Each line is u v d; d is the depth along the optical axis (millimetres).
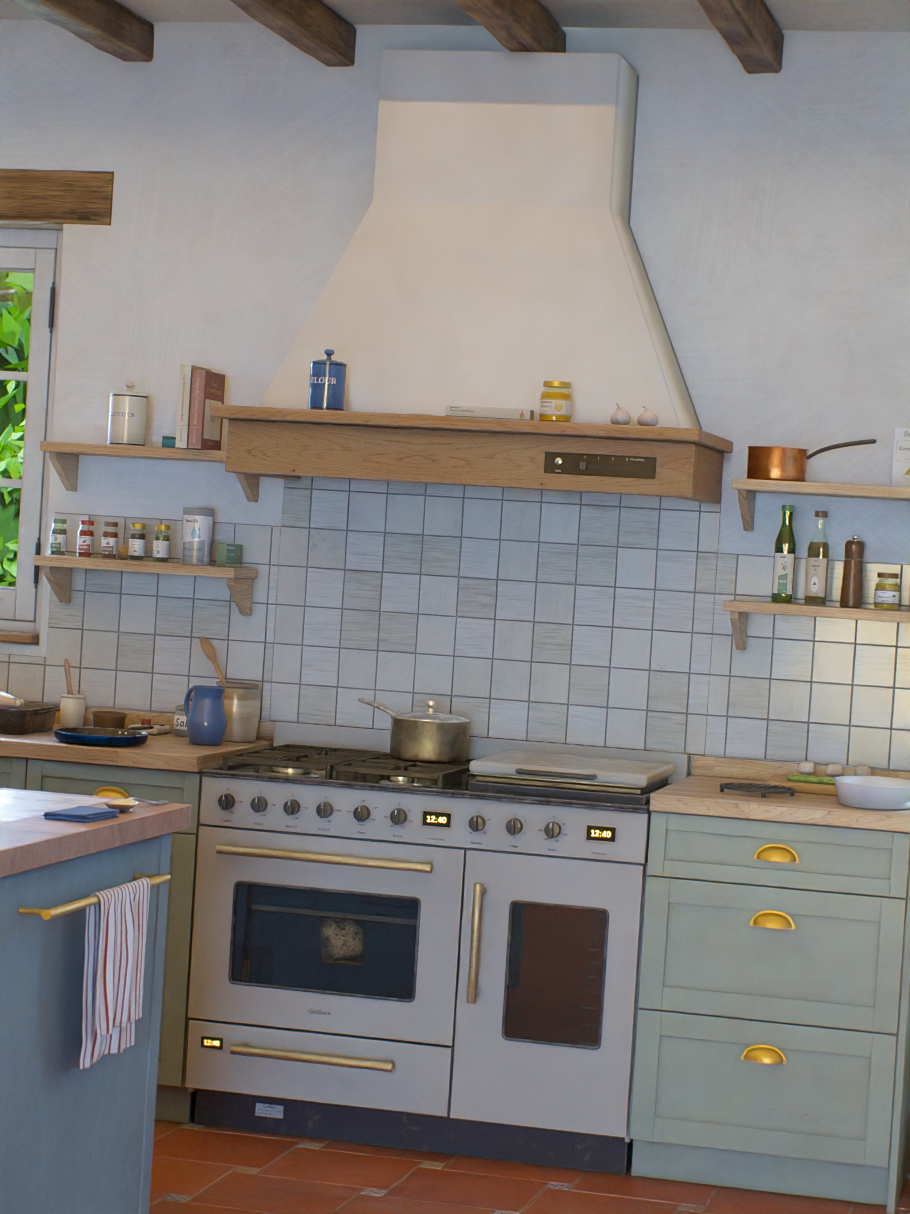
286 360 6678
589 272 6551
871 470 6727
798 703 6765
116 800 5032
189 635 7152
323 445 6548
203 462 7149
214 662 7026
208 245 7140
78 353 7231
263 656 7103
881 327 6718
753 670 6792
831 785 6477
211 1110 6564
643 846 6231
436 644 6989
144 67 7179
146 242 7182
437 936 6347
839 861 6131
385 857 6375
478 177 6654
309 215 7073
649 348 6475
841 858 6130
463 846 6334
